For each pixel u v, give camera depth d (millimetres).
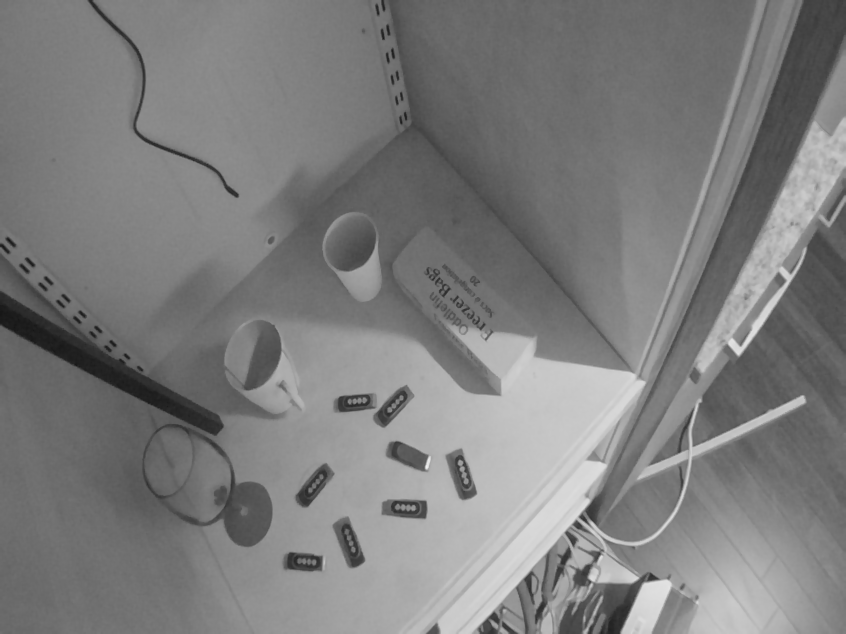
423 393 811
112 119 617
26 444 454
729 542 1483
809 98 372
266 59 721
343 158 927
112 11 544
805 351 1629
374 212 931
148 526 622
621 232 621
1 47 477
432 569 724
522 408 781
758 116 419
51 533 418
